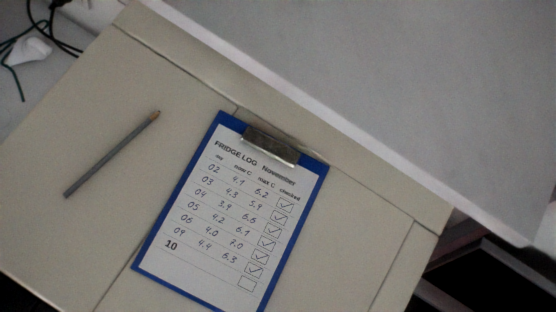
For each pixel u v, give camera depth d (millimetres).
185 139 710
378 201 740
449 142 452
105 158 672
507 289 1051
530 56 504
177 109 721
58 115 683
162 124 709
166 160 695
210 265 659
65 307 612
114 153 678
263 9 456
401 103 455
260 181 708
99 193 663
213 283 653
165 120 712
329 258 699
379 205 738
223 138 716
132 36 744
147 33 747
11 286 606
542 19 523
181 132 711
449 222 1163
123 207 664
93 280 628
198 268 655
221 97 740
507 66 493
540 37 515
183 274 649
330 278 691
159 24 756
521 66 497
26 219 634
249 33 445
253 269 669
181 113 720
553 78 501
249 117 739
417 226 740
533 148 470
